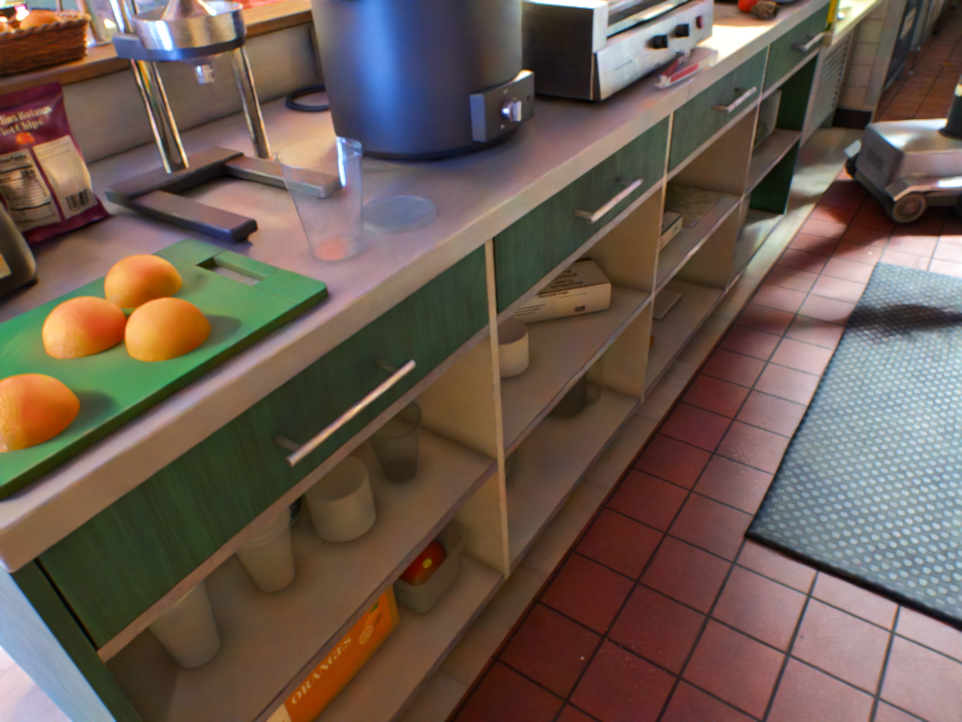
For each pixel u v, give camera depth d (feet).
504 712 4.230
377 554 3.465
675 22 4.591
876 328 7.243
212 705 2.879
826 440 5.938
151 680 2.987
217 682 2.961
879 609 4.639
